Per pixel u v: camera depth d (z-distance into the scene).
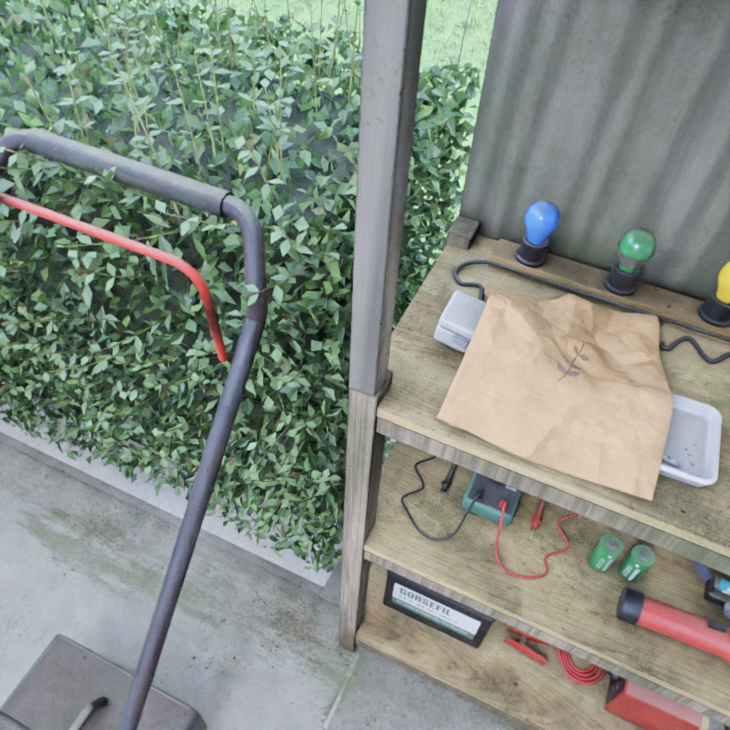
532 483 0.693
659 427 0.673
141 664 0.735
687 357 0.794
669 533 0.654
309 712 1.276
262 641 1.360
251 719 1.263
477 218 0.923
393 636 1.282
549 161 0.819
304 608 1.409
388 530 0.995
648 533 0.667
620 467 0.665
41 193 0.976
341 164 0.947
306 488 1.177
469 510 0.971
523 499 1.041
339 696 1.300
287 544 1.380
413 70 0.453
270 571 1.462
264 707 1.278
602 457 0.672
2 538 1.481
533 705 1.212
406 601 1.257
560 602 0.934
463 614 1.187
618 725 1.196
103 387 1.352
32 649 1.328
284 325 0.855
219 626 1.376
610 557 0.928
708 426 0.719
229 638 1.361
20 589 1.407
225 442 0.697
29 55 1.124
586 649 0.901
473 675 1.241
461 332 0.744
